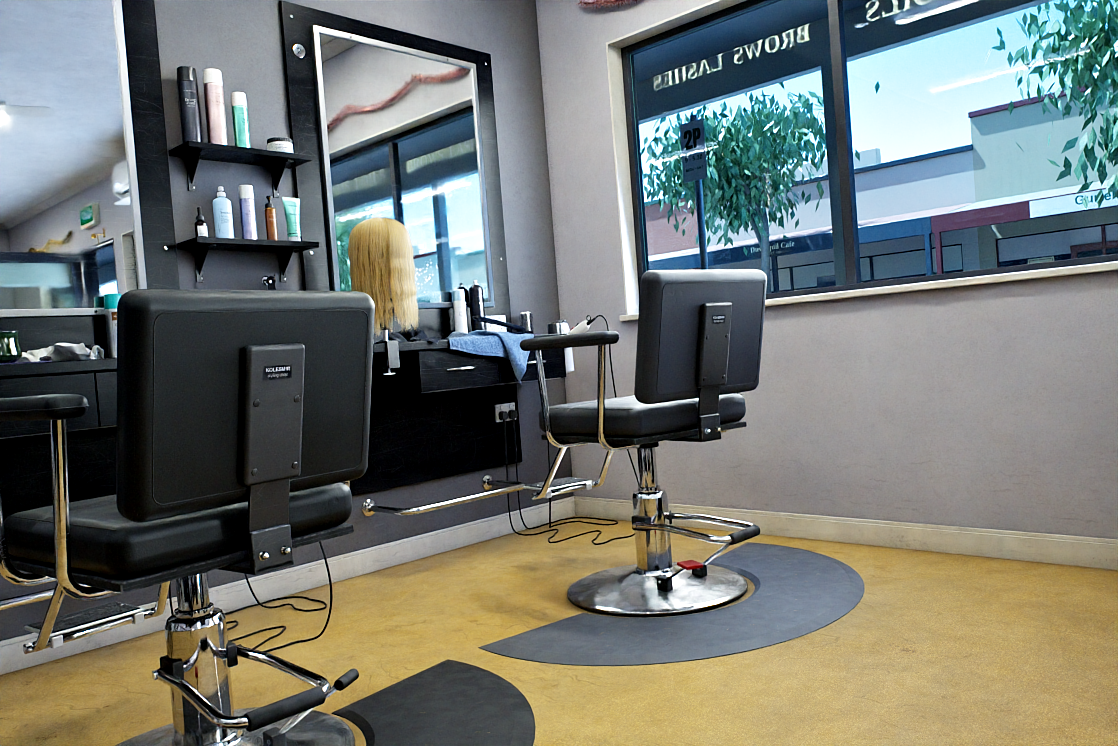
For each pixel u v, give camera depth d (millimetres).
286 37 3137
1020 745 1590
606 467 3117
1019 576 2624
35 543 1571
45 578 1616
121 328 1336
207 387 1425
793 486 3349
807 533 3307
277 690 2153
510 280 3908
